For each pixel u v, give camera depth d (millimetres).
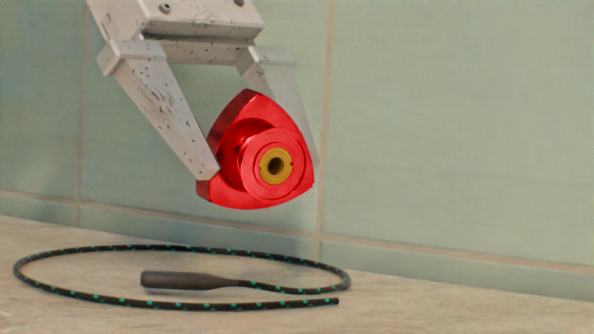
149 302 514
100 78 793
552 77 620
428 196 663
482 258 646
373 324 512
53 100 818
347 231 692
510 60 634
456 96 652
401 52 670
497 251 641
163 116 514
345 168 692
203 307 517
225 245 740
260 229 726
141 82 517
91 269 614
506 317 542
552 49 620
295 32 708
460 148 652
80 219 807
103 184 794
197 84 749
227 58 587
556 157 621
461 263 653
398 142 673
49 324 466
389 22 673
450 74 654
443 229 659
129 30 541
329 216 699
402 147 671
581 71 611
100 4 557
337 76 693
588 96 609
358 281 631
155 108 516
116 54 515
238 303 523
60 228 776
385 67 676
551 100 621
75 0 805
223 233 741
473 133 647
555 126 620
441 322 523
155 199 770
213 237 745
